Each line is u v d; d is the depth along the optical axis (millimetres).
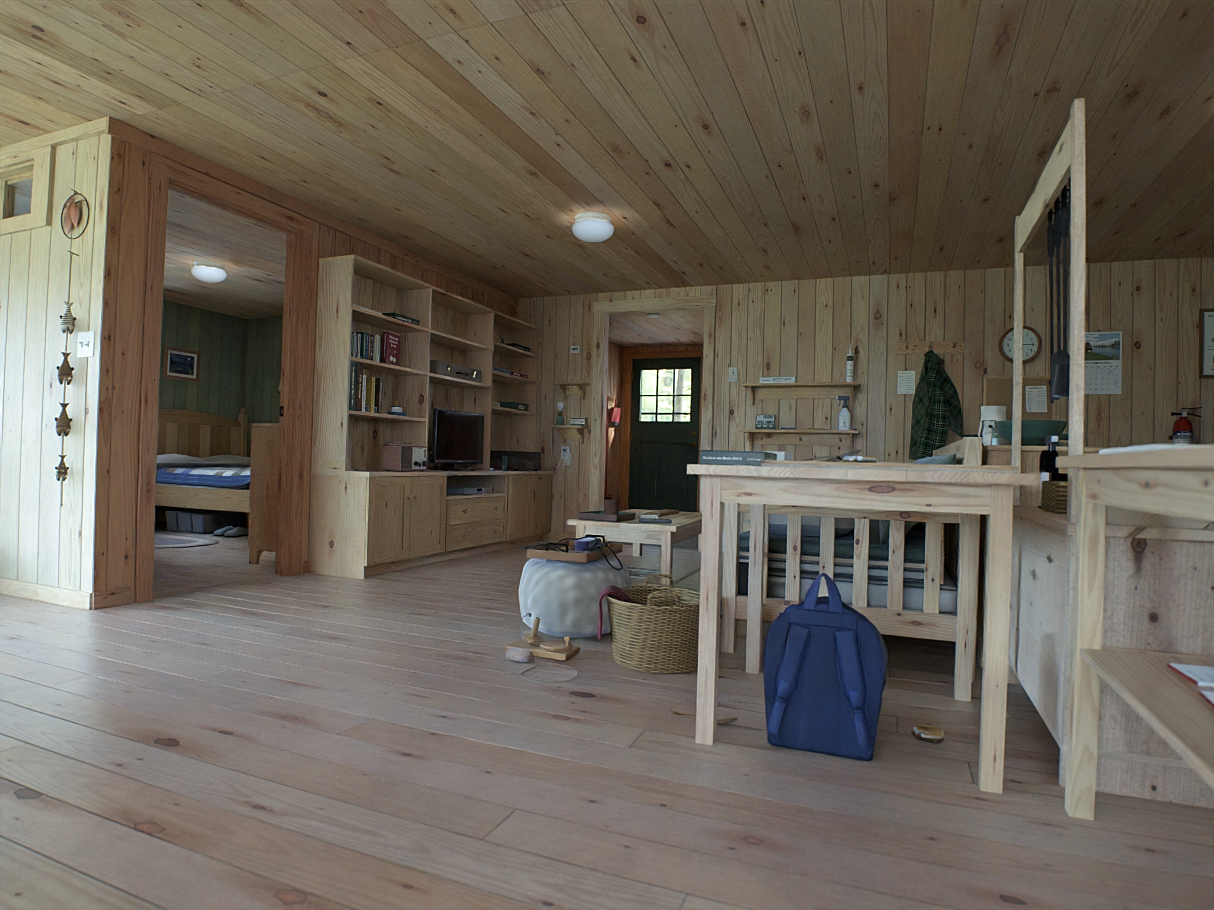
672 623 2394
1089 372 4794
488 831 1354
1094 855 1296
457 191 3899
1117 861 1274
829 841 1346
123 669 2252
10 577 3303
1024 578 2123
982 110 2818
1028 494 2525
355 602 3431
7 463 3328
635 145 3268
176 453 6994
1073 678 1469
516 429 6443
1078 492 1481
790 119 2968
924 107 2838
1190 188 3469
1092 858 1289
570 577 2804
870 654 1726
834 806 1489
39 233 3269
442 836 1330
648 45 2464
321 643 2667
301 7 2281
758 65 2567
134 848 1236
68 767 1538
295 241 4120
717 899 1156
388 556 4259
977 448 2401
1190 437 4471
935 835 1372
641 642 2417
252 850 1252
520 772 1620
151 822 1328
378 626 2966
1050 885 1201
